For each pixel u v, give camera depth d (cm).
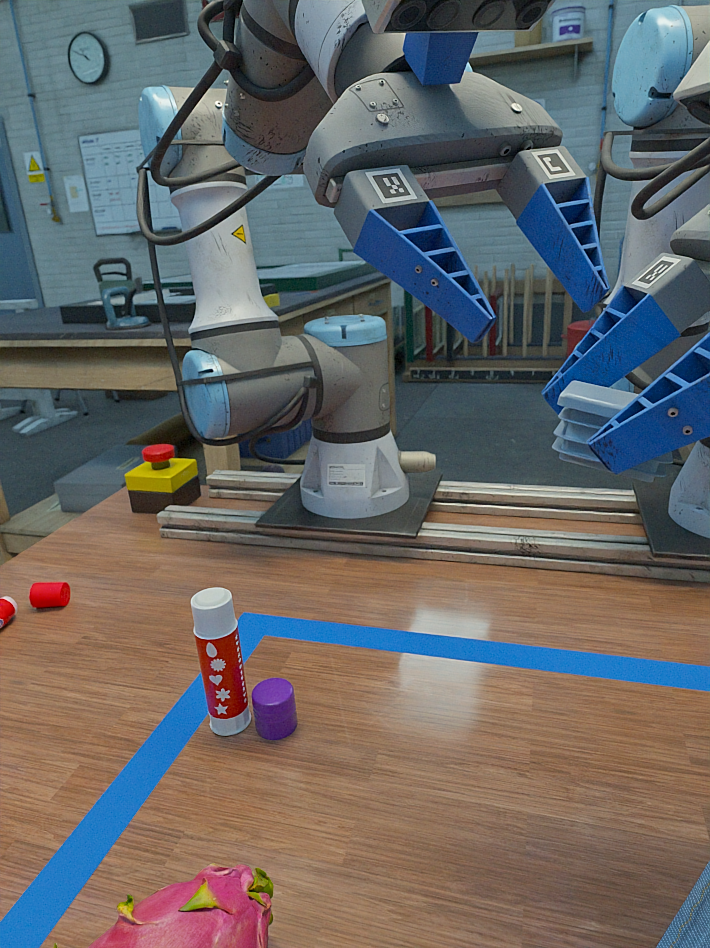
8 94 570.6
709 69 24.5
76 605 64.4
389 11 26.0
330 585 65.1
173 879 36.3
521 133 31.9
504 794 40.3
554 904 33.7
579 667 51.1
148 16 510.2
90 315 184.4
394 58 30.7
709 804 38.8
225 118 44.5
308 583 65.8
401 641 55.7
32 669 55.1
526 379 442.8
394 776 42.1
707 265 28.4
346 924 33.4
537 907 33.6
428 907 34.0
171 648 56.7
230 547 74.4
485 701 48.2
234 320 60.8
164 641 57.8
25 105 569.8
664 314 29.1
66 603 64.4
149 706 49.9
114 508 87.3
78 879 36.6
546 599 60.4
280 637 57.3
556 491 76.7
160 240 53.6
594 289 30.6
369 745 44.8
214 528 75.8
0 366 190.3
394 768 42.8
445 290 27.8
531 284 480.2
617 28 424.6
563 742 44.0
